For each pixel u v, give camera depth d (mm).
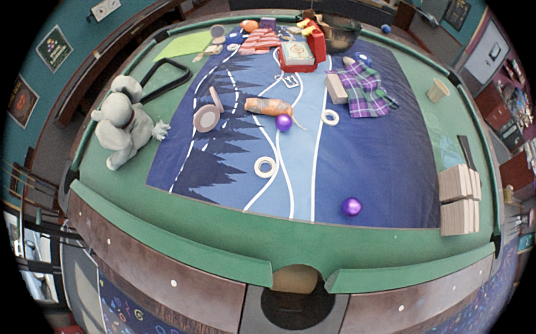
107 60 1100
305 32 352
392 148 368
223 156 378
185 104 448
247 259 264
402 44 540
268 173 349
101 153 416
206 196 346
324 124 397
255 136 392
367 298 218
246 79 468
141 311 765
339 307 217
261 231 318
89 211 294
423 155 357
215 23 652
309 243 306
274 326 211
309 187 344
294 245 306
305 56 425
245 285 245
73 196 313
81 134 422
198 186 355
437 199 309
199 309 224
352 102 390
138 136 362
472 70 1033
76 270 780
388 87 451
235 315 222
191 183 358
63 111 691
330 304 232
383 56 530
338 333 197
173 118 431
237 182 354
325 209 326
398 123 396
